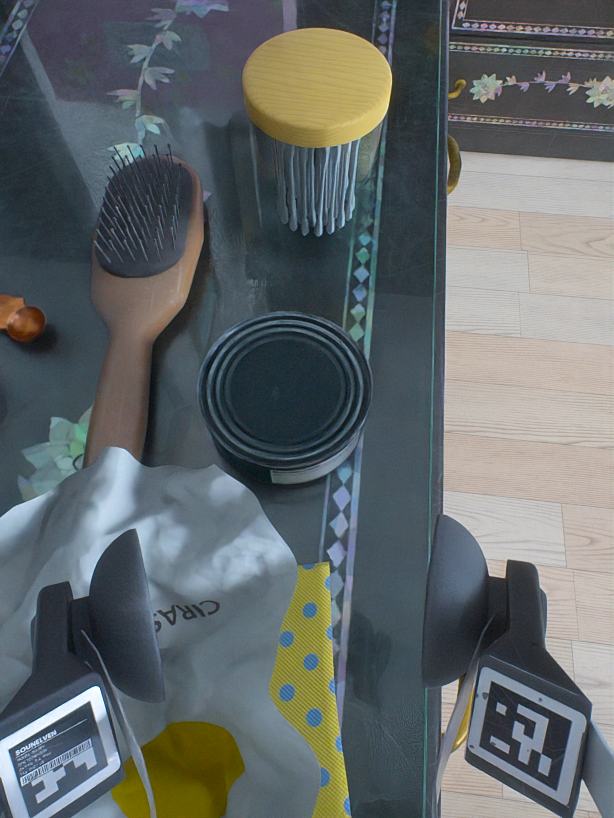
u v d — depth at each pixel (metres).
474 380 1.112
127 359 0.301
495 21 1.063
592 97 1.174
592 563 0.963
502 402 1.091
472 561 0.128
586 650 0.906
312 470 0.271
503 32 1.079
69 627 0.121
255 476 0.282
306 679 0.251
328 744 0.241
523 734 0.103
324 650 0.256
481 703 0.107
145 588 0.121
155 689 0.122
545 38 1.081
